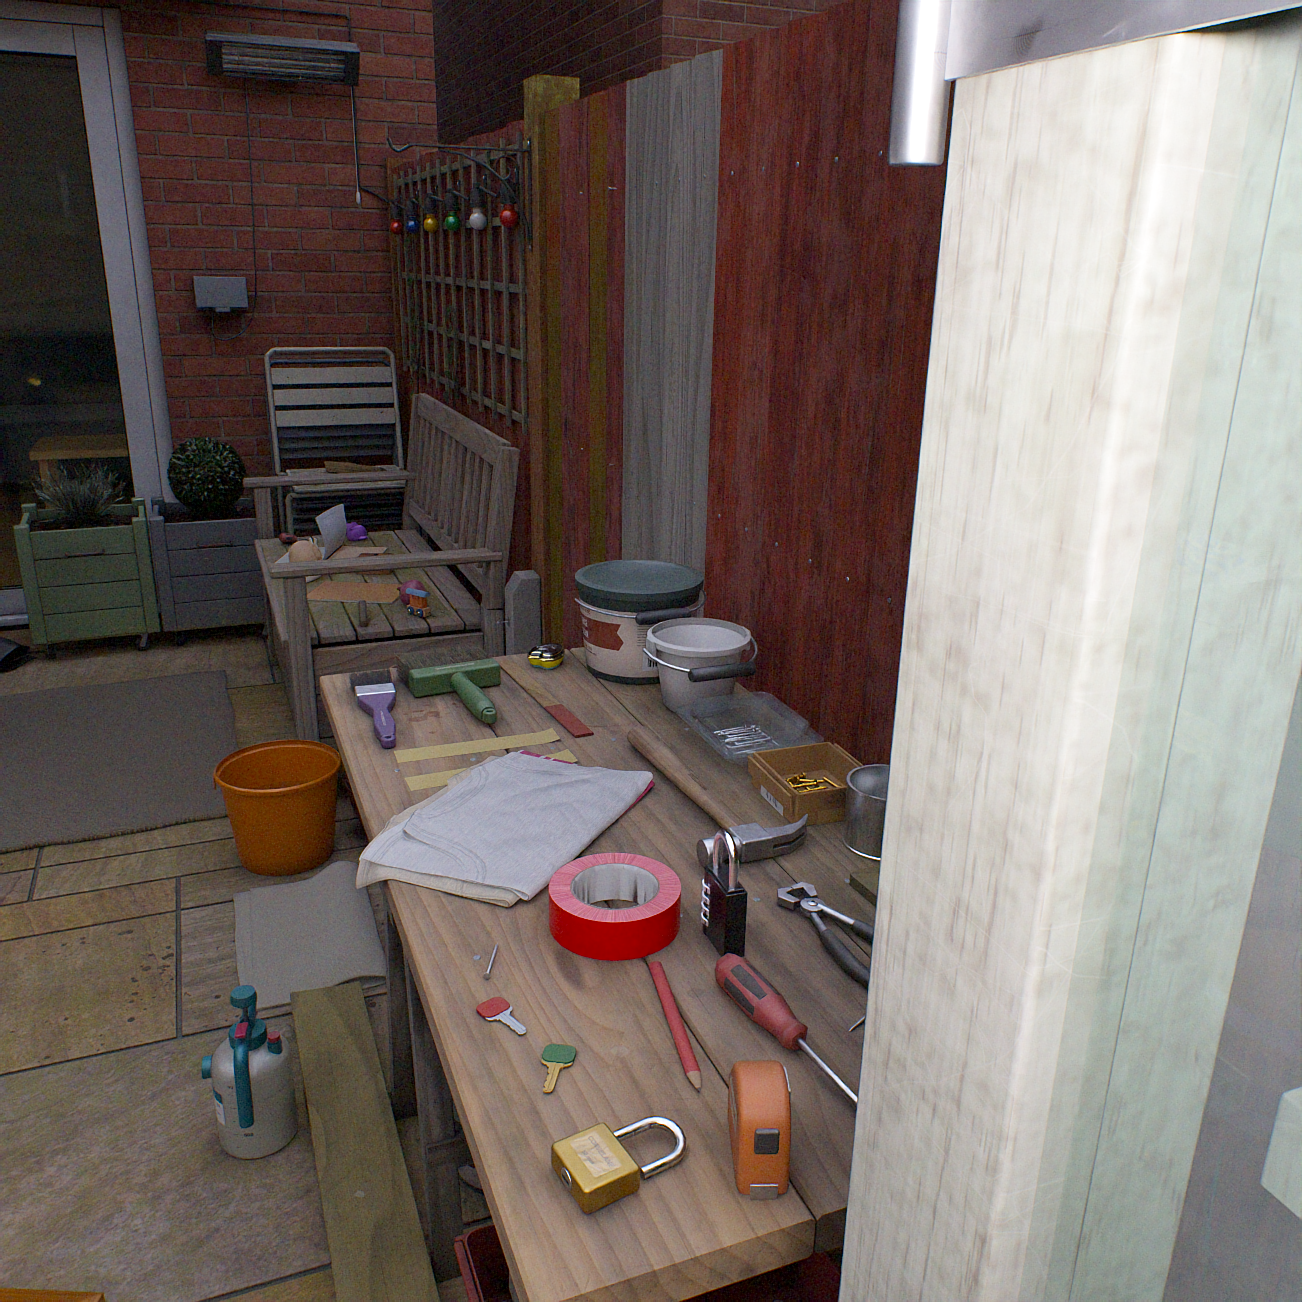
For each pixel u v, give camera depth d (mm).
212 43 3740
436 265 3640
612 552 2358
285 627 2861
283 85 3985
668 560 2075
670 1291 688
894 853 212
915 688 200
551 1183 739
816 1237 723
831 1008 918
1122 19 140
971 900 191
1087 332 153
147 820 2796
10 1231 1637
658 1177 745
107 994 2161
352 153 4135
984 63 164
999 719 179
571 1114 798
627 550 2268
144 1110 1872
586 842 1150
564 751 1376
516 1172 747
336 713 1482
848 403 1444
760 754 1297
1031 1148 192
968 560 182
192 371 4159
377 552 3574
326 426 4254
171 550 3906
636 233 2056
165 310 4066
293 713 3187
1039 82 156
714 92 1715
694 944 999
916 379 1313
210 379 4191
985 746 183
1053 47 151
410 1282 1512
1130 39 139
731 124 1665
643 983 944
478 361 3170
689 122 1809
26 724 3349
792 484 1621
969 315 175
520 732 1435
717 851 989
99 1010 2115
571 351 2480
